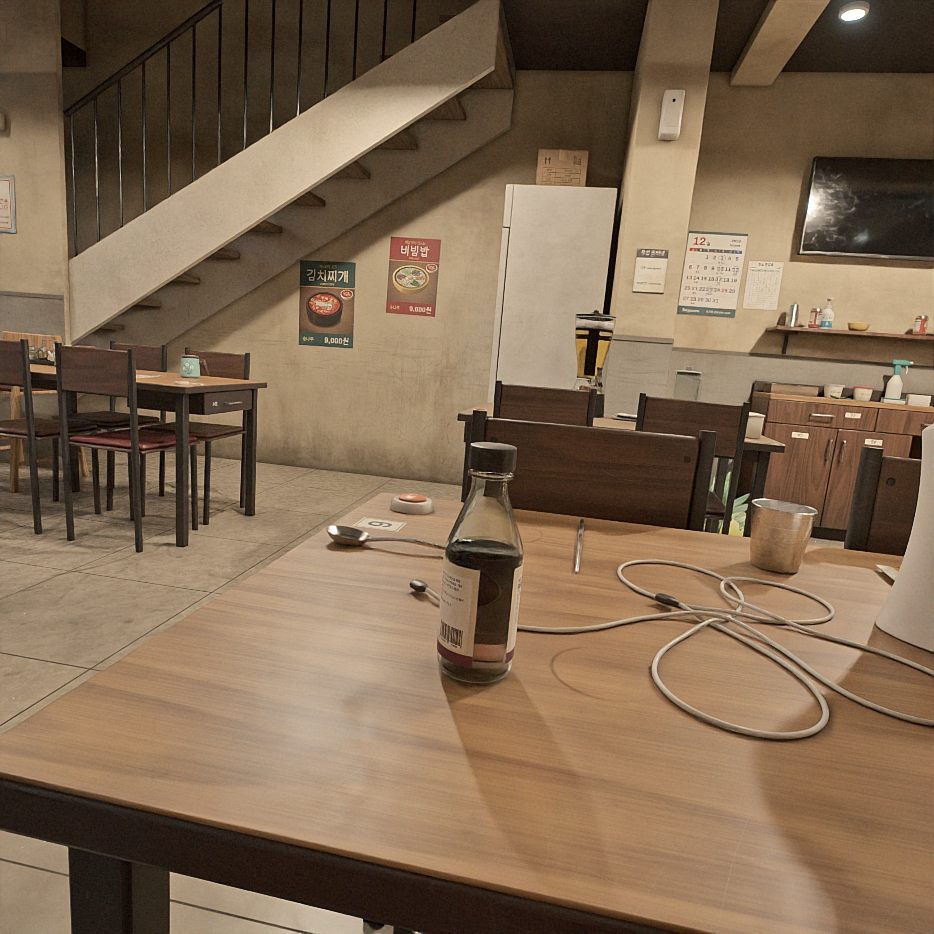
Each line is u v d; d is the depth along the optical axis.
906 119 3.723
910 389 3.951
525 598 0.599
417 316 4.429
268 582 0.587
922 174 3.673
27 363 2.647
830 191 3.770
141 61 3.581
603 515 0.981
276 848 0.286
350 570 0.636
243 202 3.599
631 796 0.334
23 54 3.643
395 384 4.538
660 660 0.494
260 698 0.397
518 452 0.981
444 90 3.308
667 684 0.457
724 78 3.855
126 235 3.758
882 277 3.880
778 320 4.023
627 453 0.960
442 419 4.519
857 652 0.538
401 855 0.283
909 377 3.941
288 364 4.657
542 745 0.372
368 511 0.869
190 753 0.340
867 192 3.737
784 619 0.581
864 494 0.900
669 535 0.871
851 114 3.768
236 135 4.446
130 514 3.113
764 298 4.014
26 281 3.880
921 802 0.349
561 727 0.392
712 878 0.284
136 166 4.614
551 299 3.634
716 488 2.902
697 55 2.899
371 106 3.387
